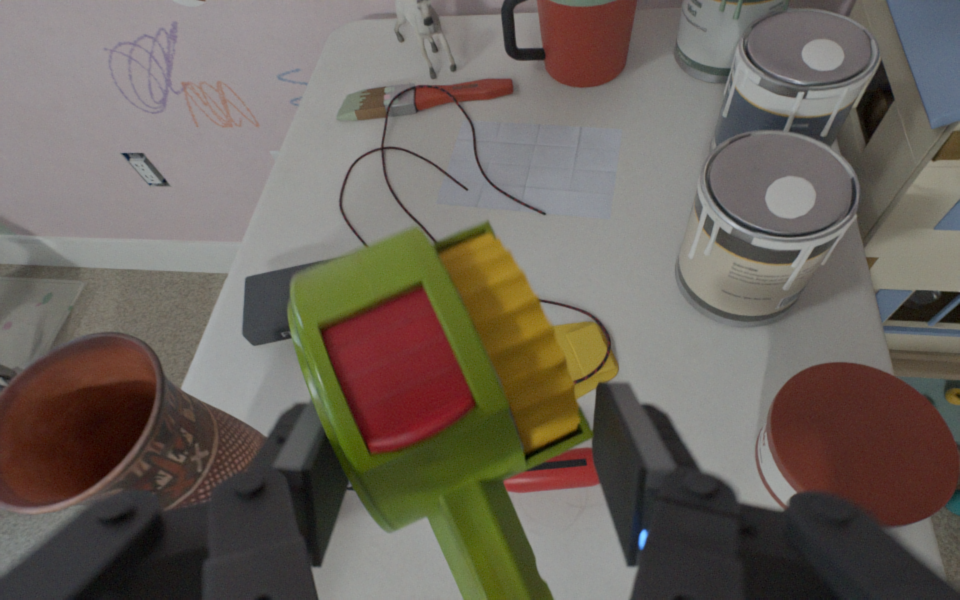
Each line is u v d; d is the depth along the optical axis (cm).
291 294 12.2
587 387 48.1
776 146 43.0
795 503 9.1
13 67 103.6
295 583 6.9
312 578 7.0
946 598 7.4
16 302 160.0
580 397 48.0
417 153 64.9
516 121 65.6
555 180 60.3
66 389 32.6
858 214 66.9
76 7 90.8
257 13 87.5
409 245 12.5
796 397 38.6
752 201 40.7
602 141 62.3
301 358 11.5
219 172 121.6
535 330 12.1
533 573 12.8
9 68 103.9
